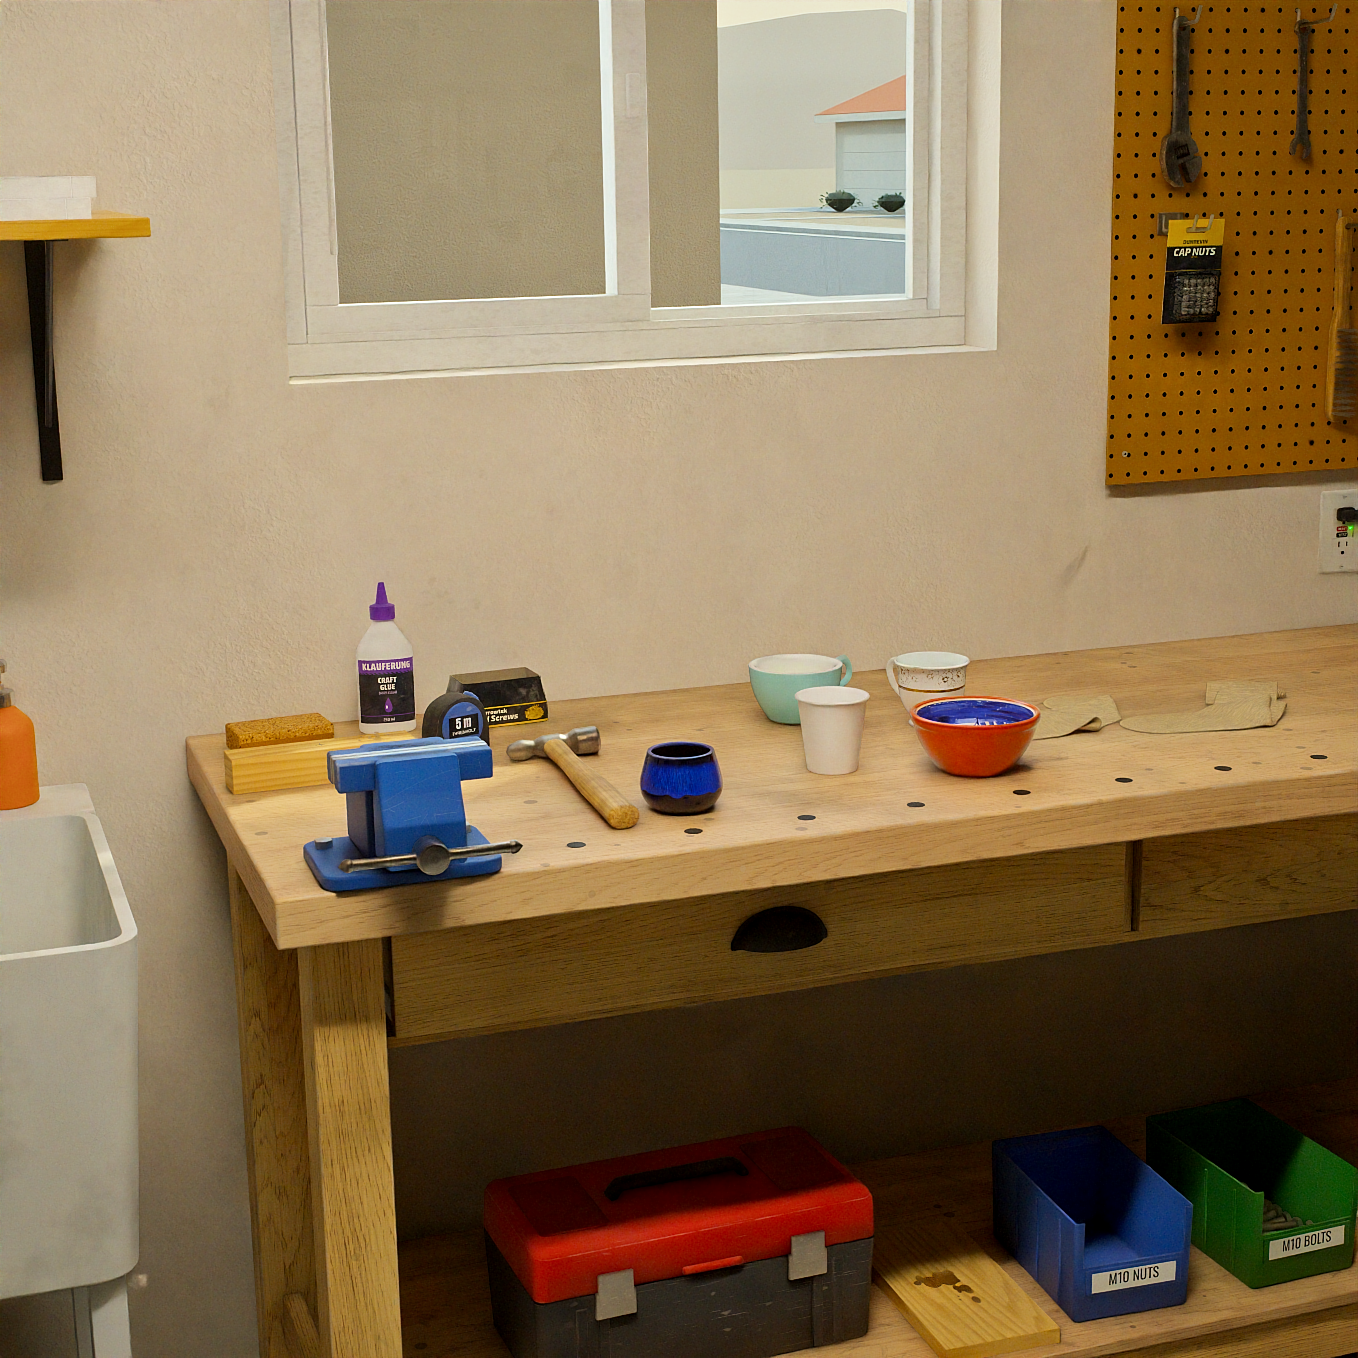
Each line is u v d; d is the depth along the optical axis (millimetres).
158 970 2675
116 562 2562
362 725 2612
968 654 2949
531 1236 2411
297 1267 2693
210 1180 2750
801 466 2816
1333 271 2987
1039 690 2774
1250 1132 2856
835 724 2390
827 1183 2522
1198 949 3166
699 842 2182
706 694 2782
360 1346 2202
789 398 2792
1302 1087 3199
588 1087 2894
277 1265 2684
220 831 2375
